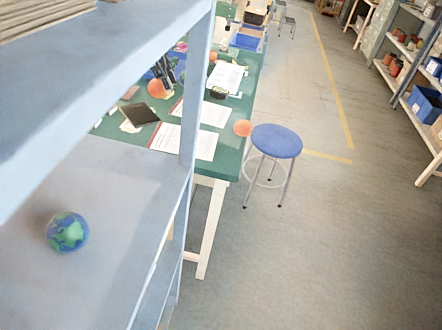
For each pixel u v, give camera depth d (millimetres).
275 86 3136
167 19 281
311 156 2268
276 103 2839
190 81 532
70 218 444
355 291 1440
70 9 241
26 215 506
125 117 985
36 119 132
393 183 2180
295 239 1637
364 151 2454
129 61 205
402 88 3184
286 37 4666
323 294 1403
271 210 1777
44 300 405
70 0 239
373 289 1463
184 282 1344
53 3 222
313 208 1845
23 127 126
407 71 3085
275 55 3899
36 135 127
